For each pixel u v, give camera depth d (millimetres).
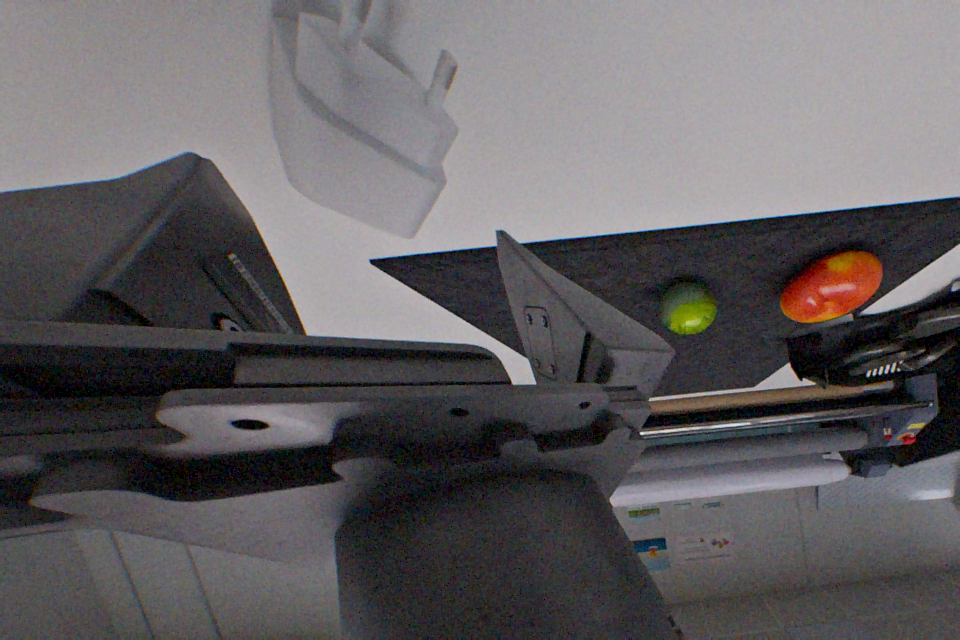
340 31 75
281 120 95
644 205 161
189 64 91
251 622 2623
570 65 100
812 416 936
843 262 204
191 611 2586
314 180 103
